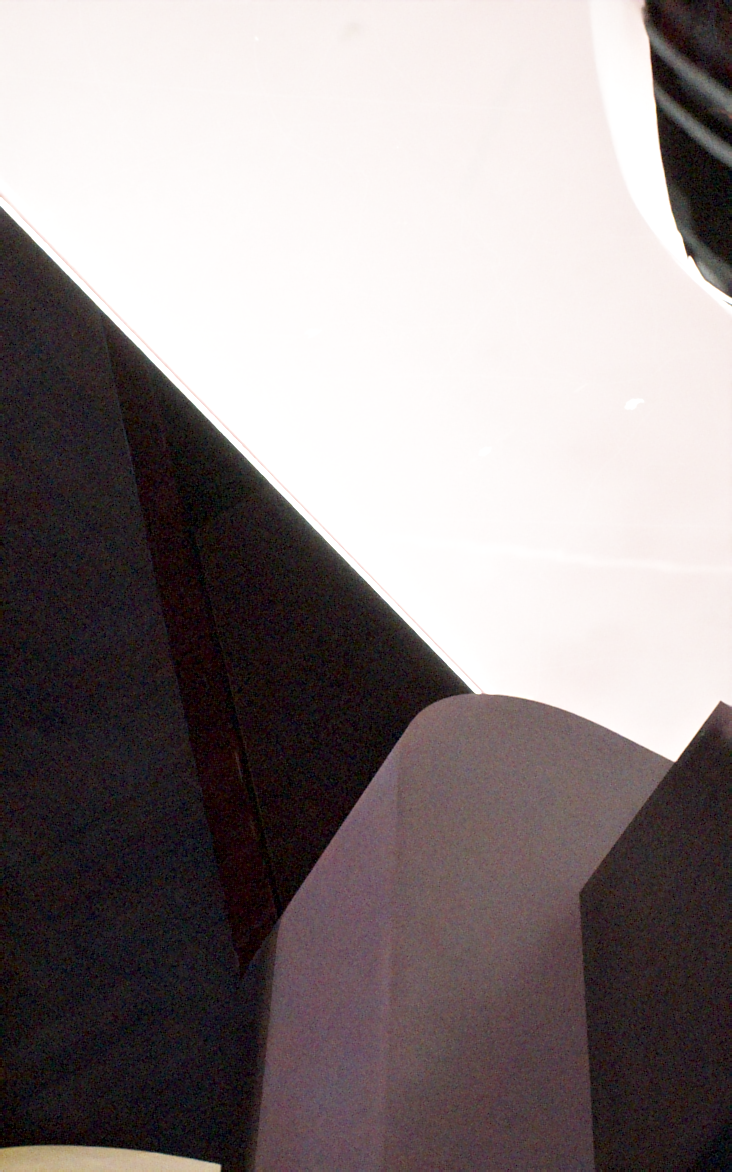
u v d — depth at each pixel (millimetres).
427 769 54
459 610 456
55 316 1346
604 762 58
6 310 1337
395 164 394
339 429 425
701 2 291
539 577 455
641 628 468
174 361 410
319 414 422
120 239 393
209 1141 1814
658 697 481
